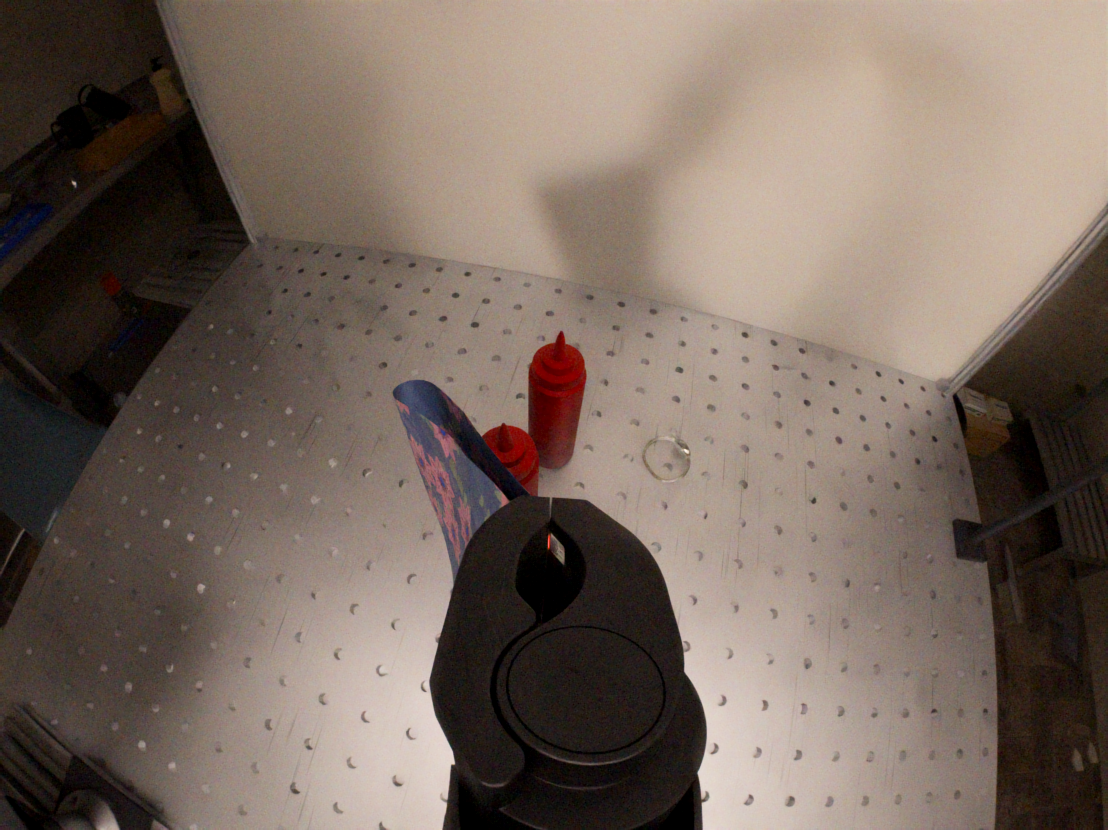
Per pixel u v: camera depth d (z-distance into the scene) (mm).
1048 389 1349
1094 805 727
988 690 409
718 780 379
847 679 433
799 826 346
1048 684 980
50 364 768
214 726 364
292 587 460
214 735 359
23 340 680
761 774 380
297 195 683
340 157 609
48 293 1047
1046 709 935
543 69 459
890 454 608
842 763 381
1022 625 1103
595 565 140
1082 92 262
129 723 343
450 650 105
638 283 704
